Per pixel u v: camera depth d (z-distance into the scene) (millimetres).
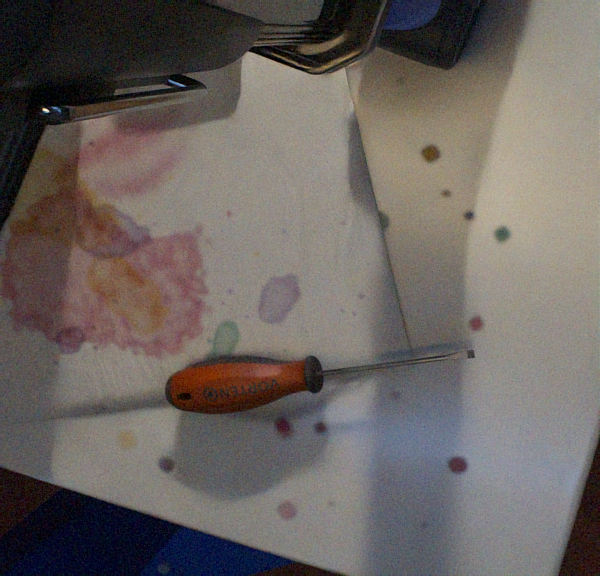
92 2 124
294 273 473
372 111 444
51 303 523
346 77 444
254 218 474
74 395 531
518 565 472
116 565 1032
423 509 482
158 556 1526
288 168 462
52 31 119
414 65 433
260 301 483
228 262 484
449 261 449
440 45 387
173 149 479
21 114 135
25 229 518
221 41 172
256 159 466
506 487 465
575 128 417
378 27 260
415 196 447
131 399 520
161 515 533
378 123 445
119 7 131
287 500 505
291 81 452
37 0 115
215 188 477
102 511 1047
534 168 427
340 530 499
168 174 483
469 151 434
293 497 504
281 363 470
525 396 452
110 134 489
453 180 440
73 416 536
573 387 443
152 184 488
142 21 139
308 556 509
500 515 469
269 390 467
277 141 461
